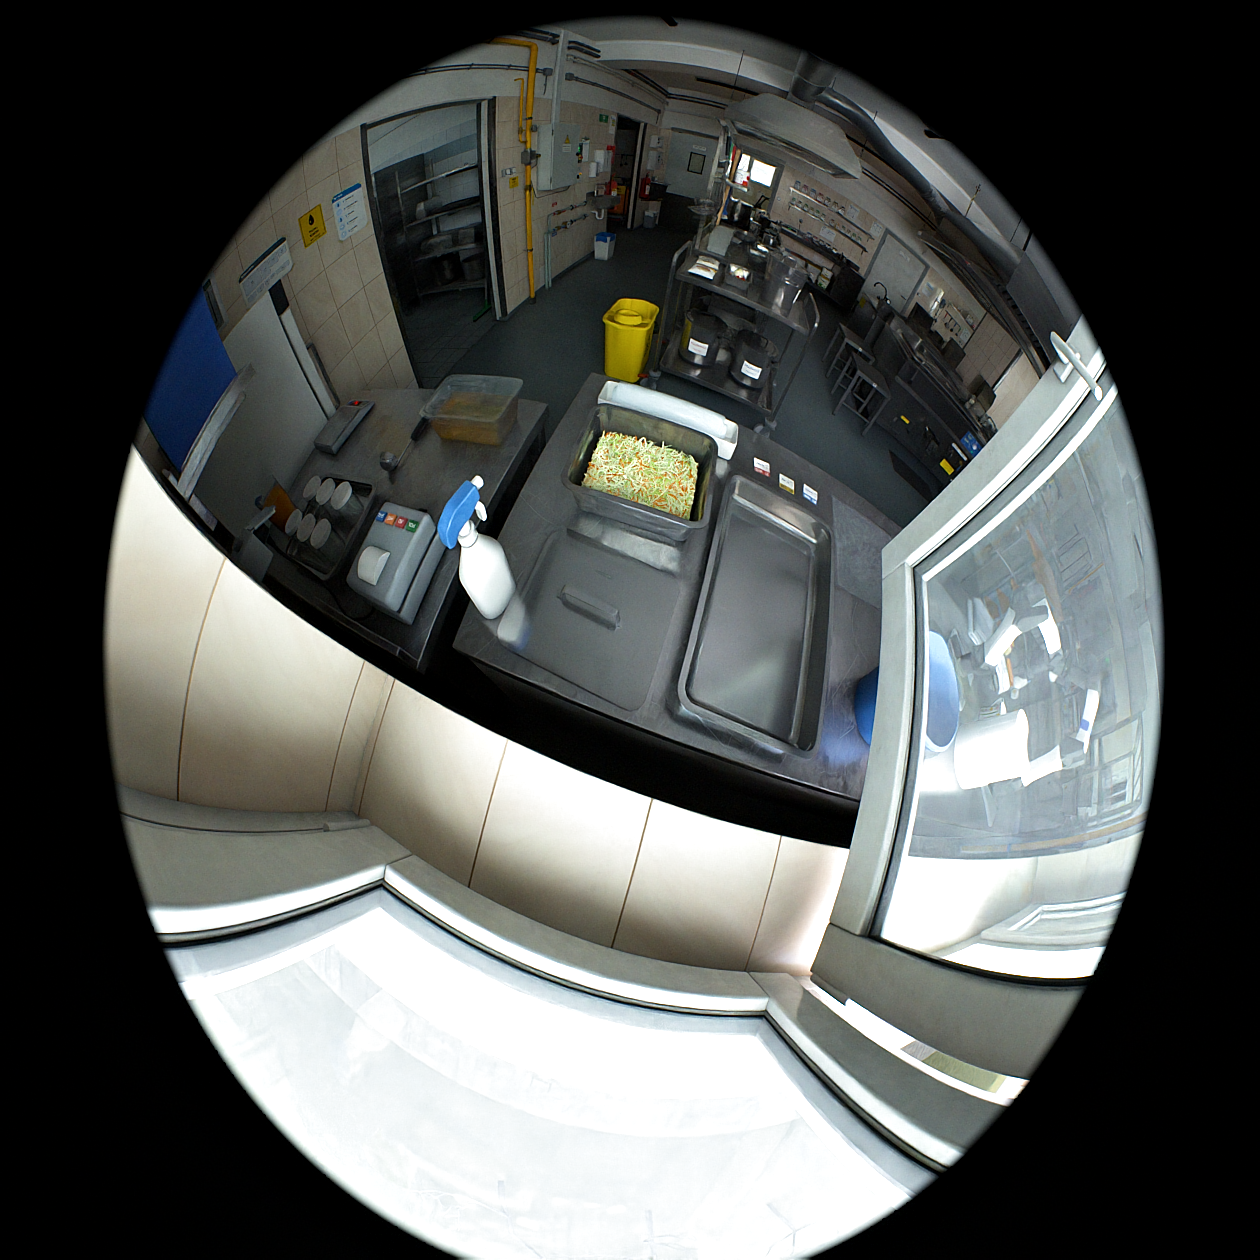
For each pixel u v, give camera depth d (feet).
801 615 2.399
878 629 2.507
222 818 0.348
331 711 1.009
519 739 4.558
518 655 2.080
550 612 2.153
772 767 2.083
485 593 1.832
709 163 7.900
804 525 2.526
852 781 2.117
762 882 1.366
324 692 0.952
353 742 1.186
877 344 6.869
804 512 2.441
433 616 2.006
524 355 6.869
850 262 9.690
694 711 1.903
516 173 3.635
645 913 1.284
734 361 5.916
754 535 2.535
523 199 4.605
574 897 1.270
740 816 4.654
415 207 4.239
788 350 8.680
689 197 10.409
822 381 8.421
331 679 0.988
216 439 0.497
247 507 1.595
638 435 2.481
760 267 4.764
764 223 7.046
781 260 3.603
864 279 9.563
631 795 1.418
